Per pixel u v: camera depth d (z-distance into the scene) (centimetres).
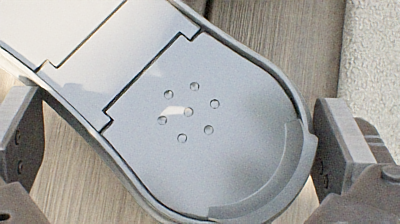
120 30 17.1
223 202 15.7
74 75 16.8
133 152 16.2
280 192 15.2
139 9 17.2
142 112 16.4
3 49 16.9
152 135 16.3
